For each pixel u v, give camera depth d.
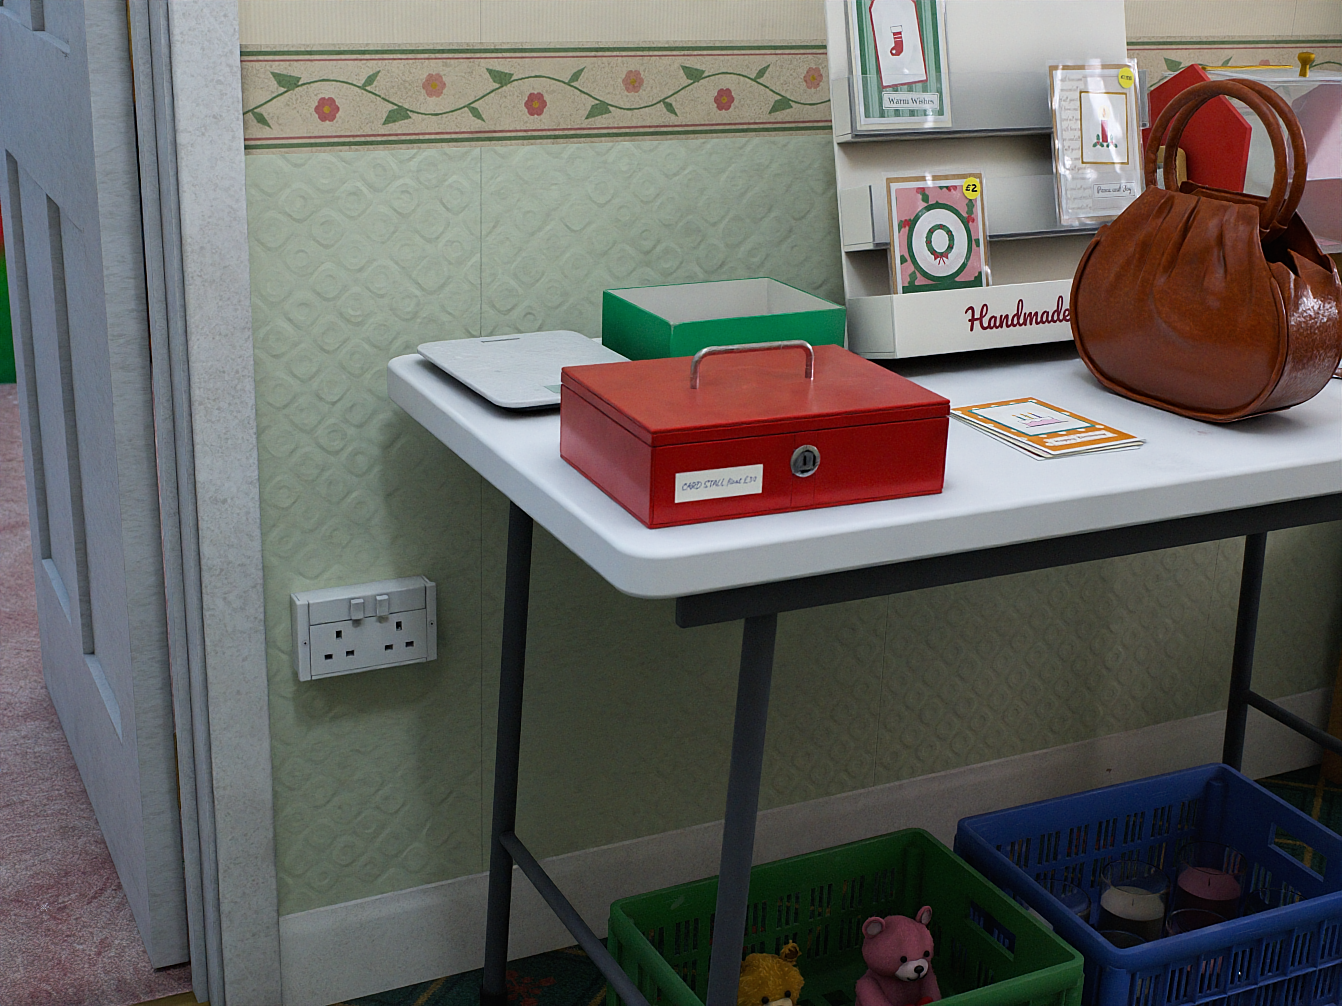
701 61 1.826
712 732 2.101
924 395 1.374
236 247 1.661
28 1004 1.957
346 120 1.683
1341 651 2.505
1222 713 2.480
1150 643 2.379
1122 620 2.343
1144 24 2.059
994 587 2.226
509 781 1.874
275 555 1.788
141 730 1.916
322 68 1.658
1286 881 2.135
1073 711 2.355
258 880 1.879
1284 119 1.538
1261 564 2.231
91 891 2.175
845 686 2.169
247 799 1.844
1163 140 1.967
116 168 1.725
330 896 1.940
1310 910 1.920
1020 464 1.468
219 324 1.676
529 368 1.632
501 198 1.777
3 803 2.369
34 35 1.982
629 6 1.773
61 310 2.105
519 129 1.762
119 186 1.731
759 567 1.290
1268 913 1.897
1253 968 1.920
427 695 1.916
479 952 2.043
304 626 1.787
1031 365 1.774
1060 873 2.156
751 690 1.373
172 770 1.947
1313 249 1.572
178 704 1.848
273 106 1.649
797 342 1.395
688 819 2.126
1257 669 2.489
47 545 2.545
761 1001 1.809
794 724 2.152
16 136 2.232
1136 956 1.822
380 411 1.790
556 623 1.959
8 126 2.293
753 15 1.836
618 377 1.394
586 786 2.045
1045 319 1.764
